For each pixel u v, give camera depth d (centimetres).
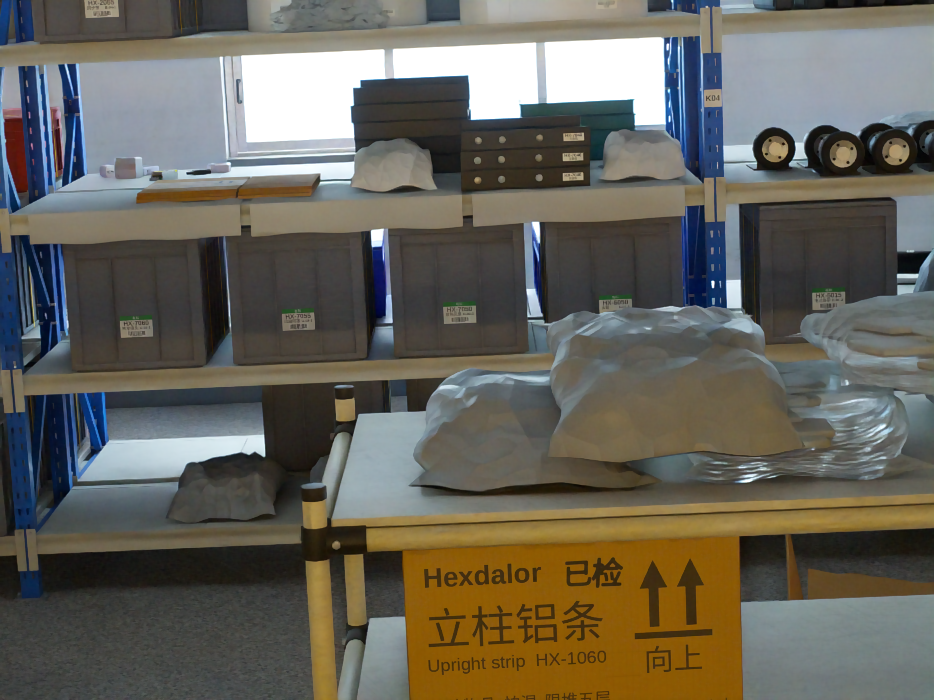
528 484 243.7
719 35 593.7
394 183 612.1
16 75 879.3
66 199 639.0
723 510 234.4
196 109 881.8
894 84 879.4
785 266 603.6
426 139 671.6
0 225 604.0
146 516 637.6
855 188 602.5
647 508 234.4
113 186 678.2
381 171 613.9
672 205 601.4
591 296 608.9
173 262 607.2
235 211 602.4
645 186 601.9
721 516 233.8
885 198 606.2
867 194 602.3
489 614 244.2
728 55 877.3
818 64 877.9
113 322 609.8
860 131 634.2
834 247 602.2
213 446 730.5
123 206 609.5
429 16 667.5
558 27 593.9
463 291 608.5
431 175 614.9
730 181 607.8
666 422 239.5
